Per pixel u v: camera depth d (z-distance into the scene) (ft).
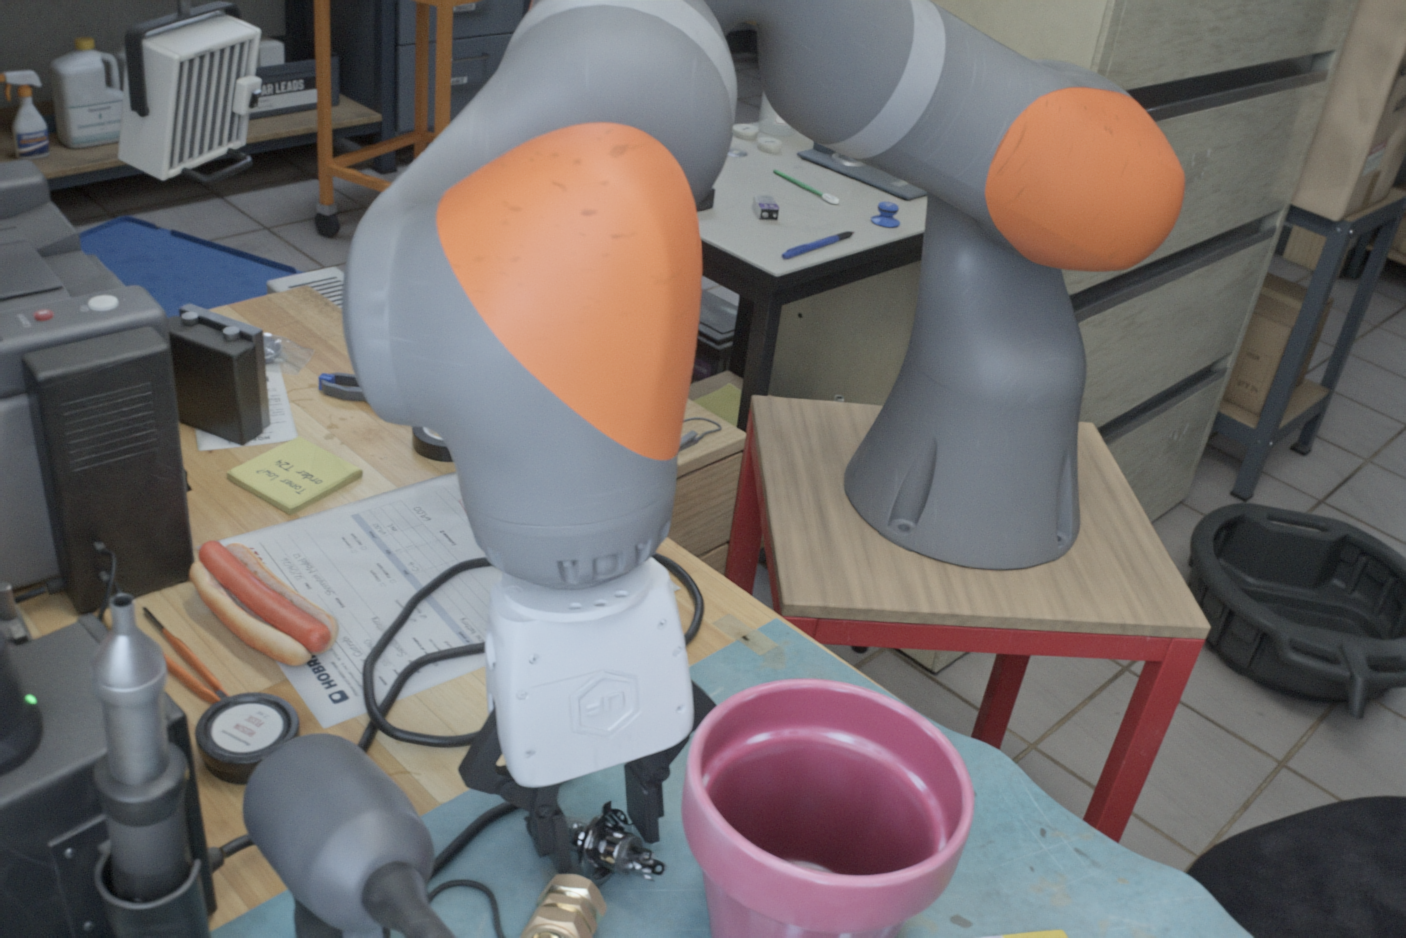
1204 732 6.891
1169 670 3.923
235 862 2.262
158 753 1.690
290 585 2.936
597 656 2.068
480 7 12.297
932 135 3.167
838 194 5.694
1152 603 3.904
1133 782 4.184
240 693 2.521
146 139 3.851
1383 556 7.722
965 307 3.787
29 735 1.784
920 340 3.898
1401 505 9.318
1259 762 6.732
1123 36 5.287
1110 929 2.357
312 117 11.871
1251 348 8.886
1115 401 7.096
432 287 1.732
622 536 1.919
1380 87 7.442
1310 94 7.199
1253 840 4.060
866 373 6.688
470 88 12.662
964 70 3.122
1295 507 9.093
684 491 5.038
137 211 11.065
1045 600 3.852
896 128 3.128
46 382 2.445
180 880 1.813
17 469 2.634
